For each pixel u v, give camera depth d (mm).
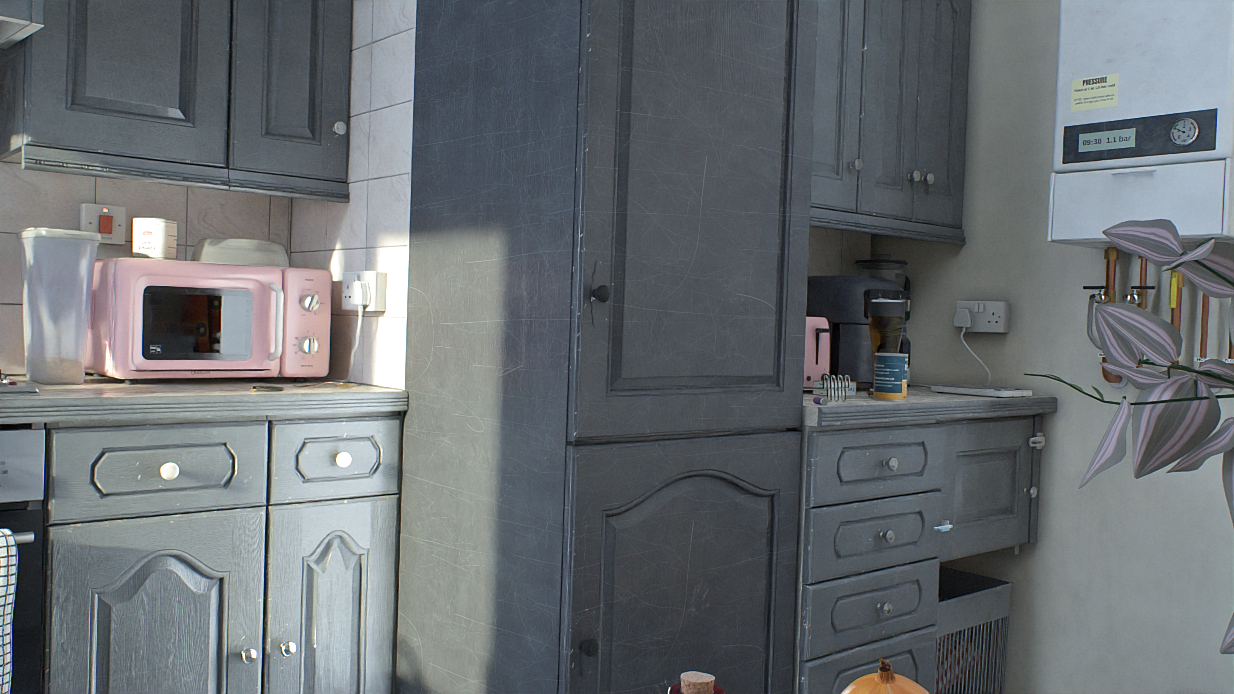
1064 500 2819
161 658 1942
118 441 1879
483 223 2031
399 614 2256
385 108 2327
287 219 2692
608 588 1887
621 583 1899
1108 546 2730
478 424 2036
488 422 2010
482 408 2026
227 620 2021
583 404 1825
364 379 2385
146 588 1920
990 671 2975
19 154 2155
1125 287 2705
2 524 1765
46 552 1819
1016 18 2940
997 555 2963
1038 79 2889
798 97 2162
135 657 1912
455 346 2101
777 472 2165
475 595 2036
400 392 2228
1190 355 2585
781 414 2166
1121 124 2430
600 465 1856
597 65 1817
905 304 2800
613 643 1892
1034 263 2891
